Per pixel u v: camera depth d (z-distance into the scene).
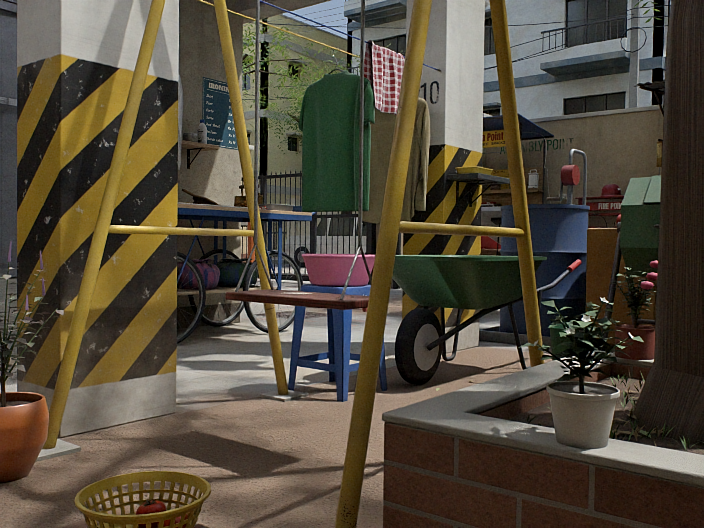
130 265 2.382
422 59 1.555
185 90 5.048
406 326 3.019
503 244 4.615
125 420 2.382
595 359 1.088
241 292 2.145
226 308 5.403
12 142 3.701
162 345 2.493
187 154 5.070
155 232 2.311
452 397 1.414
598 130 8.348
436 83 4.004
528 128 8.312
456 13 4.040
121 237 2.352
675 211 1.364
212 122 5.249
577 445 1.066
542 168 8.642
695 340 1.321
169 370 2.519
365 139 3.459
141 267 2.417
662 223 1.431
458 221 4.116
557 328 3.307
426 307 3.448
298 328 2.927
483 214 5.875
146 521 1.186
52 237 2.209
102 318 2.304
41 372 2.261
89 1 2.240
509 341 4.475
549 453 1.079
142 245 2.418
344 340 2.783
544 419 1.452
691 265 1.328
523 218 1.984
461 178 3.940
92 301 2.274
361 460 1.388
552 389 1.084
